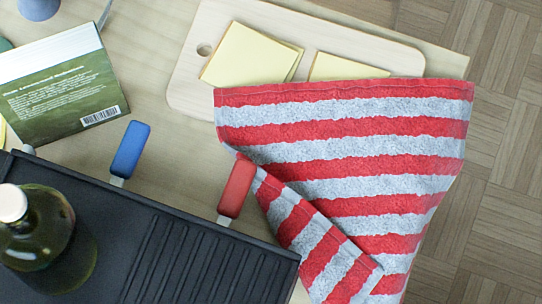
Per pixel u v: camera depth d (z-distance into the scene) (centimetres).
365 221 124.3
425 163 125.5
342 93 126.7
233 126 126.4
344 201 125.0
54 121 123.2
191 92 128.3
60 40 111.5
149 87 129.9
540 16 212.0
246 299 113.0
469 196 202.7
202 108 127.8
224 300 113.1
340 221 124.5
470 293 197.9
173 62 130.7
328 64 128.2
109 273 114.3
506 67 209.4
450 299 197.7
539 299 197.3
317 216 122.8
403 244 123.7
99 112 125.5
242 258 114.1
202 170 127.0
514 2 213.0
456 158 130.0
